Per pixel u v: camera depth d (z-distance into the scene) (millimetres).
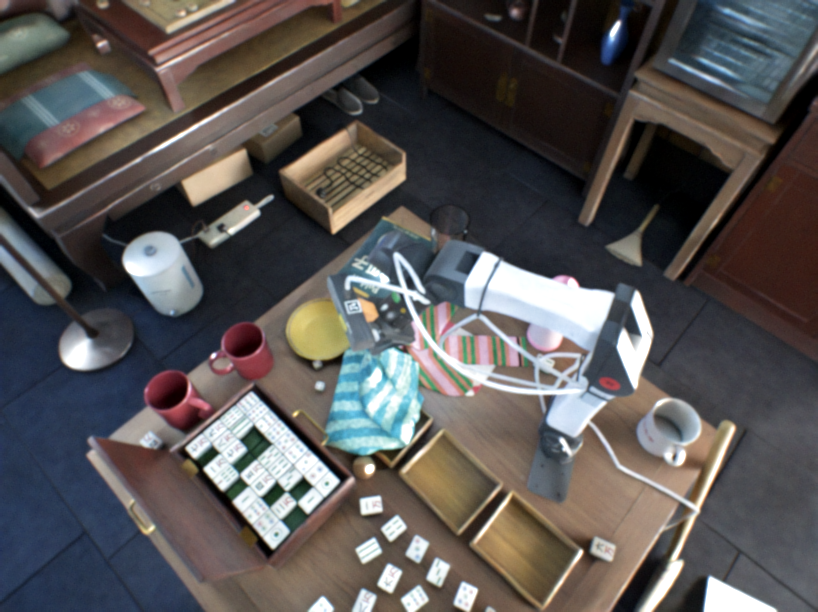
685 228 2350
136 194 1981
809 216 1683
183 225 2324
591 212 2273
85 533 1672
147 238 1925
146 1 1891
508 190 2456
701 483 1062
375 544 940
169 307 2017
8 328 2046
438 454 1041
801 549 1671
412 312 753
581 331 687
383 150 2416
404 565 942
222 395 1105
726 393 1944
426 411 1092
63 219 1811
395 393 1039
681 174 2411
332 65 2344
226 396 1104
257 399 1026
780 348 2043
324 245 2276
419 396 1075
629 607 1582
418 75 2891
